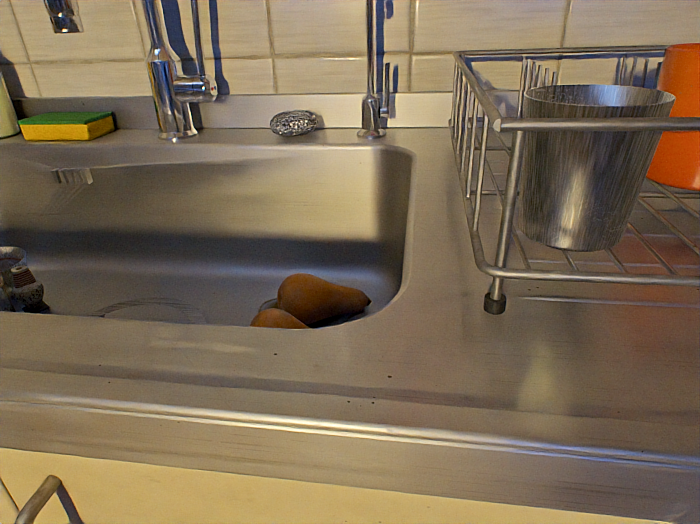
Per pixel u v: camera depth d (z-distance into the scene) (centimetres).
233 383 22.1
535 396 20.7
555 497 19.3
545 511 24.5
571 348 23.5
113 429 21.5
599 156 23.0
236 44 68.0
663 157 34.2
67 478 29.7
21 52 73.4
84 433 22.0
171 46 69.5
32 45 72.6
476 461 19.0
